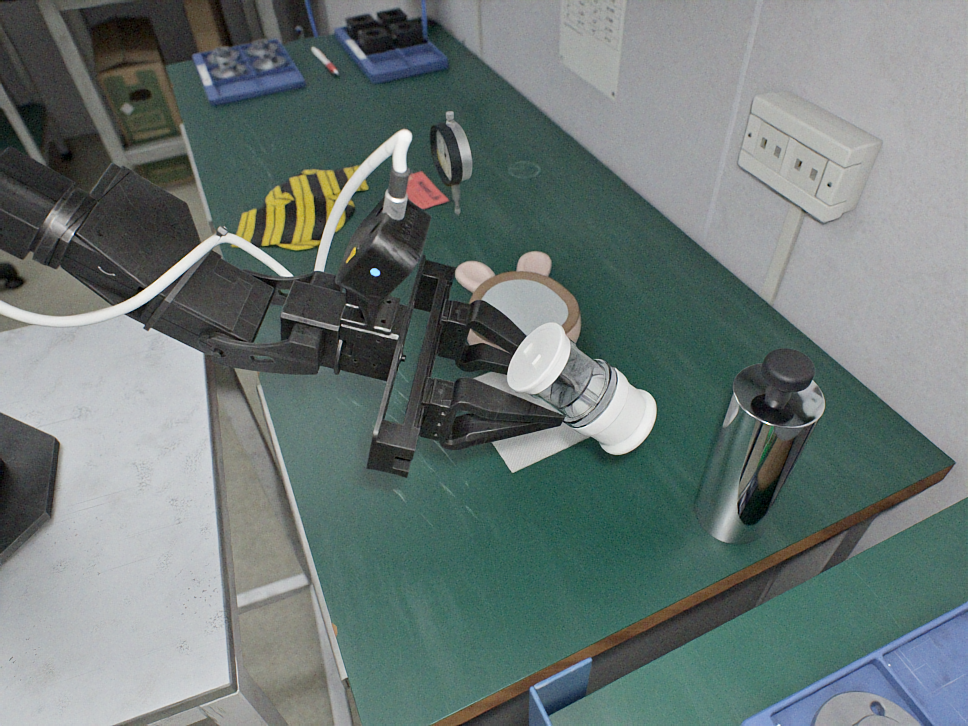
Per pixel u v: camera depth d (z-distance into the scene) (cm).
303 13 280.7
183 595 51.0
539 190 93.1
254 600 120.6
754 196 73.1
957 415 58.9
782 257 71.1
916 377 61.5
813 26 59.6
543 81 108.5
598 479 59.3
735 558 53.6
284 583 122.7
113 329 72.7
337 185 94.4
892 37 53.4
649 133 86.8
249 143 105.4
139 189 38.4
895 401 64.6
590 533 55.6
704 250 82.2
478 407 39.0
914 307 59.4
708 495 53.0
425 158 100.4
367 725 45.9
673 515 56.5
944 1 49.0
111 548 54.0
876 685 36.1
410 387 67.8
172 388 66.3
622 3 83.2
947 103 51.1
